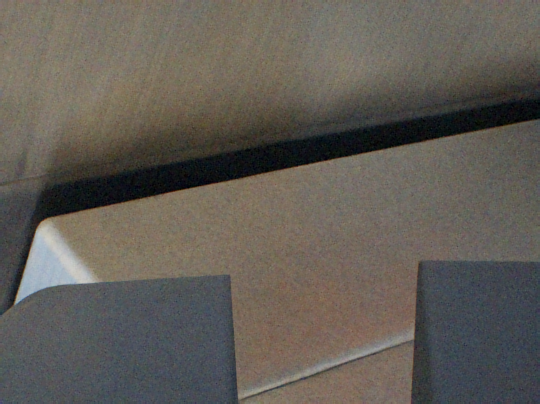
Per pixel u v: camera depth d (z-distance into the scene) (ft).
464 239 1.130
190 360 0.218
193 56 1.023
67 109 0.979
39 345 0.228
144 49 0.981
